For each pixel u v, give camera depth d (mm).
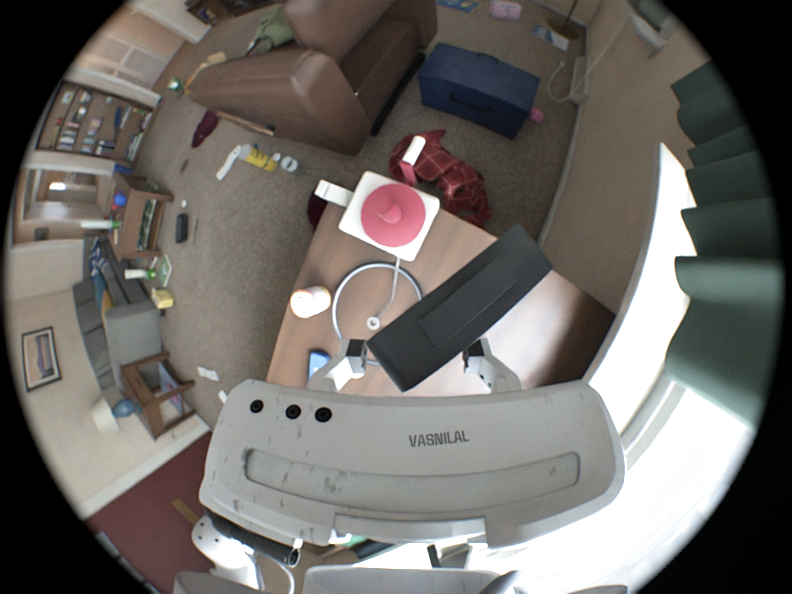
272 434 82
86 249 1069
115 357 884
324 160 1022
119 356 919
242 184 1123
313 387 114
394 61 708
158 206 1211
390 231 292
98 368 770
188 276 1287
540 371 324
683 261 119
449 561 280
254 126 692
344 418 91
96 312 1047
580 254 539
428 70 657
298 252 1093
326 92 504
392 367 129
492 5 620
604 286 390
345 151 833
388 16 589
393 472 71
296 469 72
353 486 67
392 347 130
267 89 436
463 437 80
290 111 547
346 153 856
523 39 723
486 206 887
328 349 383
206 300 1264
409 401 98
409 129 937
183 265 1291
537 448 69
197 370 1385
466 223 324
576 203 648
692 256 105
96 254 1142
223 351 1280
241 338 1228
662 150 162
